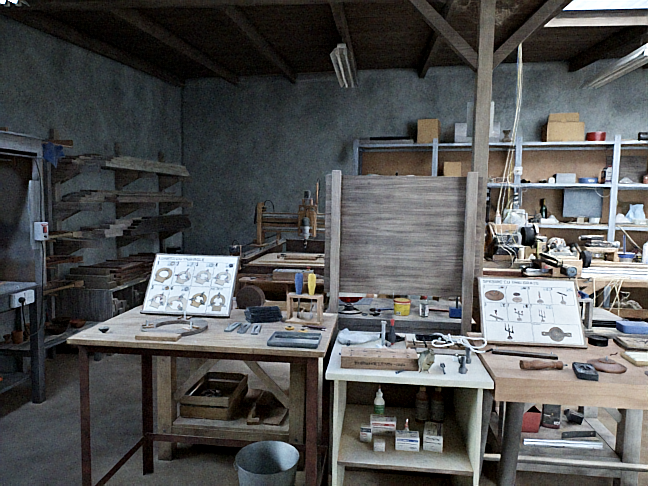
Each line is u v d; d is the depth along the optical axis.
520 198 5.473
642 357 1.957
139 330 2.071
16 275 3.423
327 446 2.464
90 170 4.311
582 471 2.463
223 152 7.015
